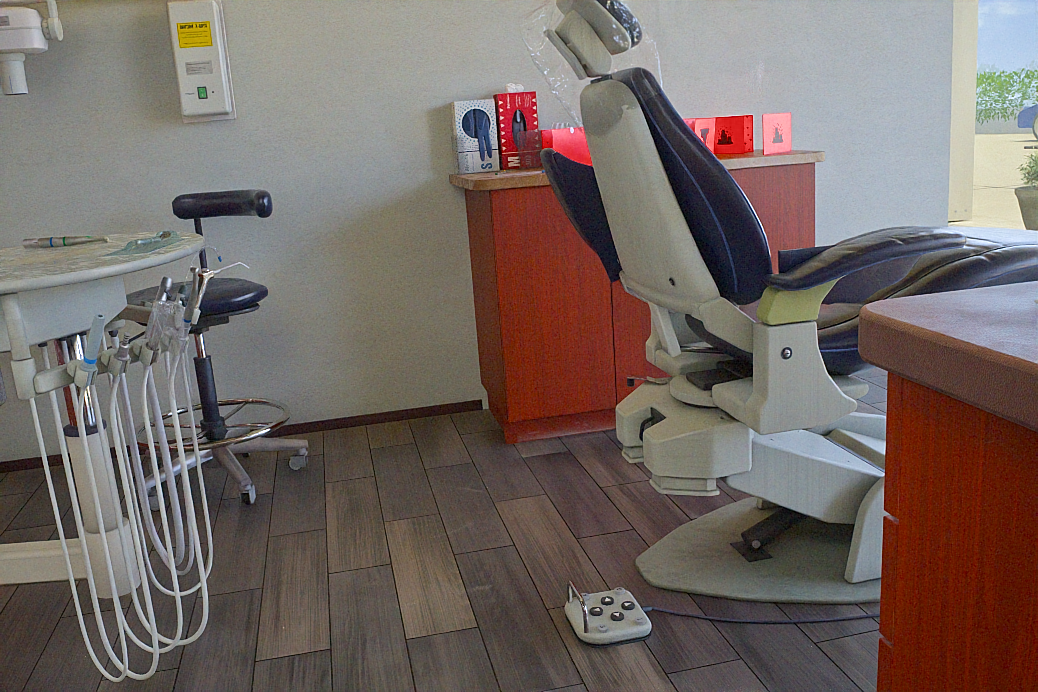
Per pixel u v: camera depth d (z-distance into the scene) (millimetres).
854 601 1859
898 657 685
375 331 3222
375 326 3218
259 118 2987
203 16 2780
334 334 3194
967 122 7221
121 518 1787
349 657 1813
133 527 1574
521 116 3086
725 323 1695
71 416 1709
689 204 1713
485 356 3167
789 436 2057
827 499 1920
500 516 2431
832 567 1994
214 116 2946
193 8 2769
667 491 1871
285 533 2418
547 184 2710
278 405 2891
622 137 1704
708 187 1672
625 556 2151
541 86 3158
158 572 2241
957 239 1636
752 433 1859
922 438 626
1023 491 534
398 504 2556
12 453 3050
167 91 2910
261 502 2641
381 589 2080
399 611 1978
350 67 3013
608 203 1916
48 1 2570
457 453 2927
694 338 2224
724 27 3248
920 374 580
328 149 3055
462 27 3060
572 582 1865
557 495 2536
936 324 585
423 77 3069
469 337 3299
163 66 2891
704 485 1849
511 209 2728
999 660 571
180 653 1868
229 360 3137
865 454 2112
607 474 2659
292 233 3090
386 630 1904
